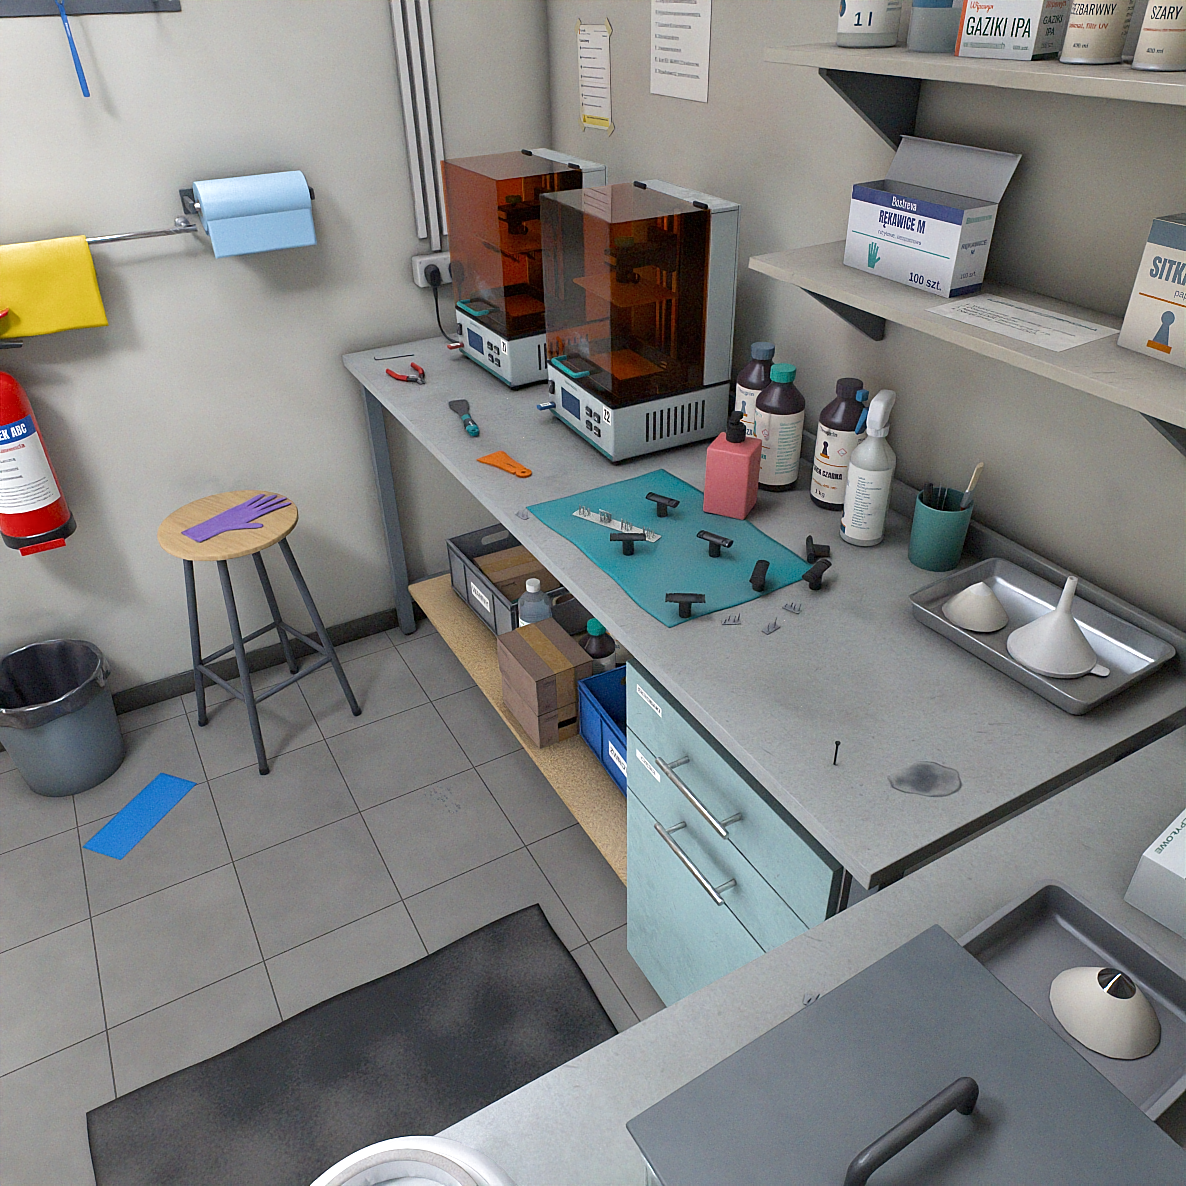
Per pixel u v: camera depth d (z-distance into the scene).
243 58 2.067
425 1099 1.728
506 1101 0.843
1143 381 1.094
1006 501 1.536
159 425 2.338
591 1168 0.795
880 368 1.695
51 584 2.391
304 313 2.382
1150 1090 0.837
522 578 2.647
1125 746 1.221
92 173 2.031
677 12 1.901
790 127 1.720
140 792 2.392
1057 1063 0.535
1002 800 1.127
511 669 2.227
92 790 2.403
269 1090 1.748
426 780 2.406
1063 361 1.152
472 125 2.368
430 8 2.200
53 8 1.872
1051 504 1.464
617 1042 0.886
